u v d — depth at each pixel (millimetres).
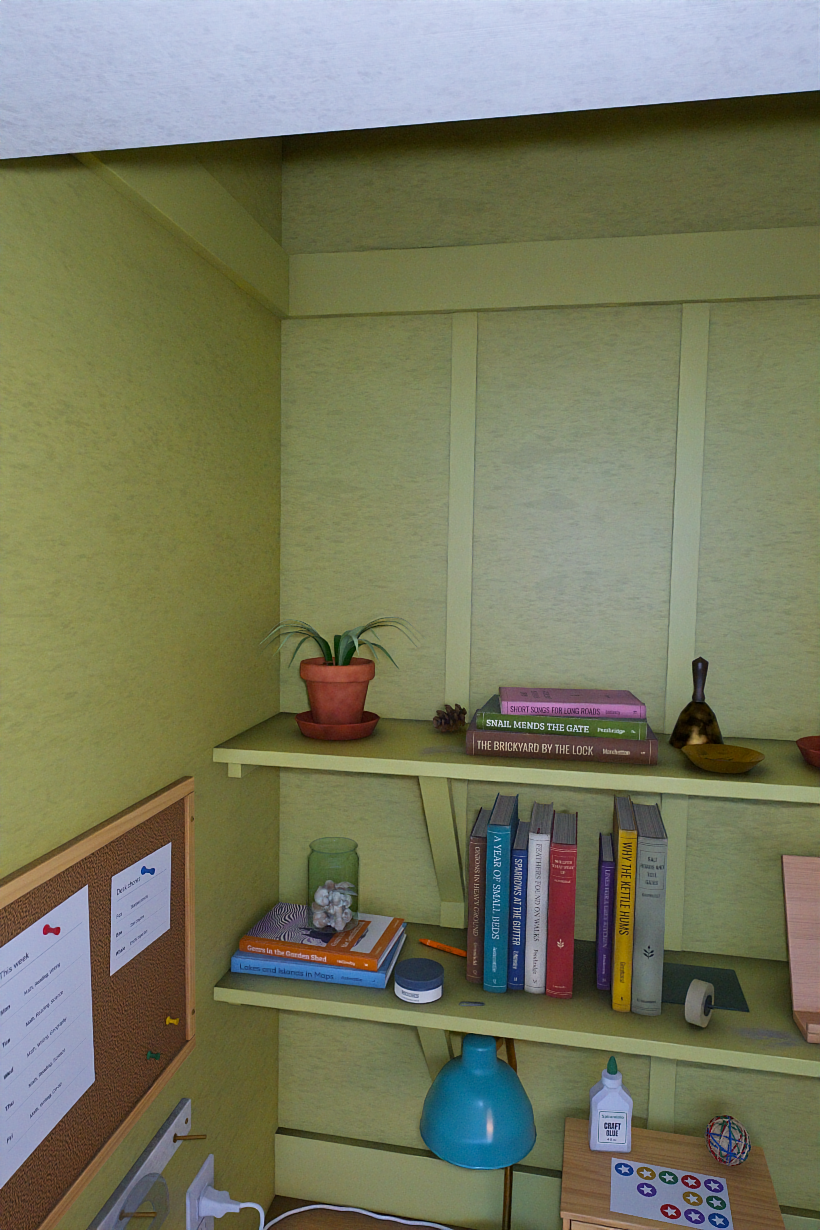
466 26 372
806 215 1147
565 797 1273
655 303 1185
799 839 1212
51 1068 763
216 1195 1105
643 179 1184
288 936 1200
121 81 420
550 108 439
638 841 1067
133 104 442
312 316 1279
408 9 361
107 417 836
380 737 1178
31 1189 741
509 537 1259
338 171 1267
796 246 1135
